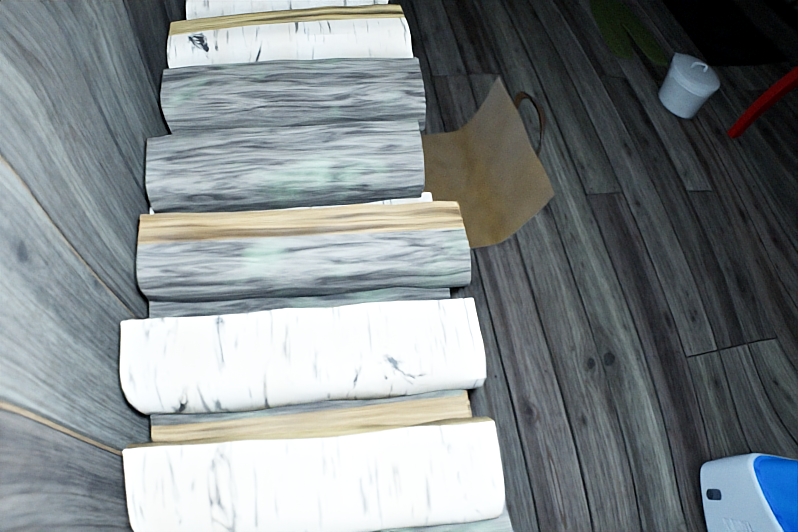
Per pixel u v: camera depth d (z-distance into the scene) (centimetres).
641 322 141.0
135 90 67.5
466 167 163.4
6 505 31.9
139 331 46.0
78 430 44.2
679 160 174.0
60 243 44.6
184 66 67.5
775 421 127.9
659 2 233.2
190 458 41.0
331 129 59.6
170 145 56.9
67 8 44.8
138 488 39.3
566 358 134.3
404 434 43.2
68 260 46.2
